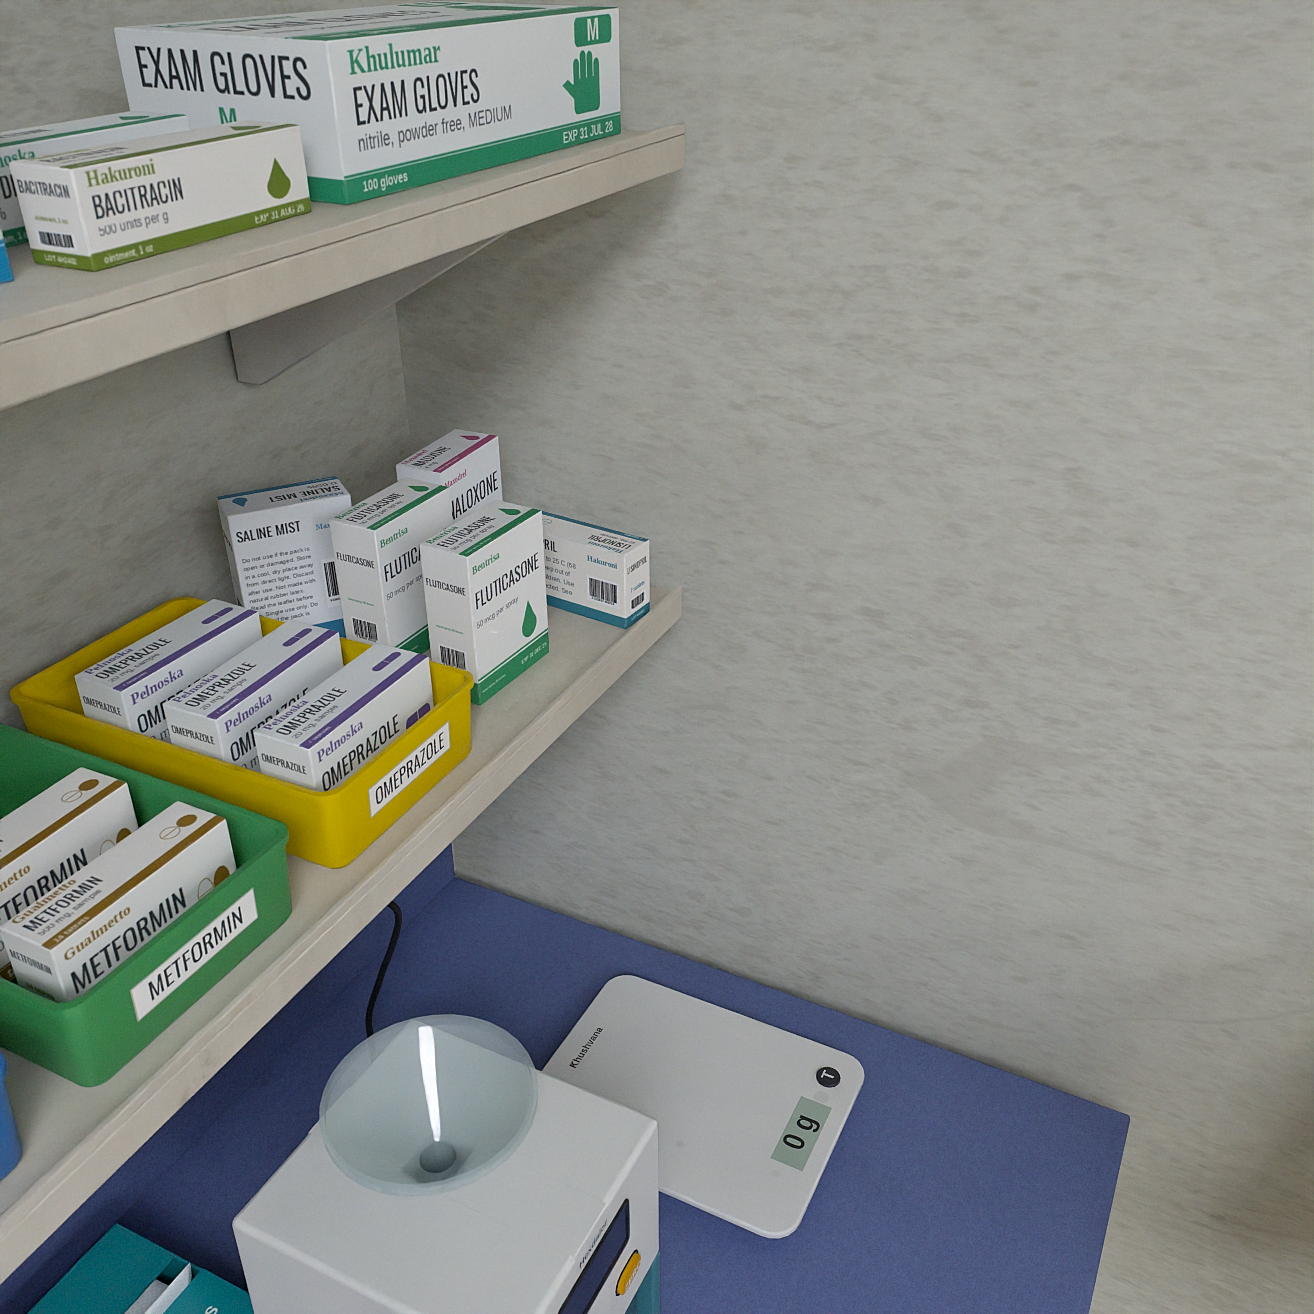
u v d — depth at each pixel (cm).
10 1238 46.4
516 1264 63.6
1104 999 94.8
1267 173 66.5
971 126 71.9
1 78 64.3
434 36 58.5
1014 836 91.9
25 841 56.2
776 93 75.9
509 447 96.8
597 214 84.7
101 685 66.7
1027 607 83.4
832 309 80.3
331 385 91.2
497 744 73.0
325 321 76.8
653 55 78.3
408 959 108.9
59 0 66.2
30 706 67.9
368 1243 64.6
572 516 97.0
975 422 79.4
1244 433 72.6
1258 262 68.5
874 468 83.9
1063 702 85.3
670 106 79.2
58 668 71.1
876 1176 90.0
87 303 40.4
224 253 48.3
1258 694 79.1
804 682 94.2
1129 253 71.1
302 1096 96.4
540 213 62.4
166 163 47.4
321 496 79.0
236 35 55.0
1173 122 67.4
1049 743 87.2
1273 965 87.1
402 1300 62.0
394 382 97.5
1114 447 76.2
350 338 91.9
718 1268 84.0
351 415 93.8
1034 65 69.1
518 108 65.2
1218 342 71.1
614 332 88.1
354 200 56.4
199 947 54.6
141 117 54.7
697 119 78.8
